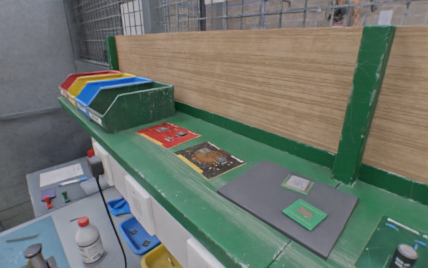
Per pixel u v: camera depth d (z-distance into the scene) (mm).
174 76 640
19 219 1621
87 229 664
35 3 1379
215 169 363
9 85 1396
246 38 427
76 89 736
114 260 717
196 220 261
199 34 520
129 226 843
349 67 311
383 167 310
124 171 417
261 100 438
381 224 248
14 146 1494
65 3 1438
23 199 1608
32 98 1497
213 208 280
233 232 245
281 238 237
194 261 268
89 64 1342
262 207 274
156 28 748
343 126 308
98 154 510
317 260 212
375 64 263
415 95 265
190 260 276
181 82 622
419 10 4286
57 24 1486
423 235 232
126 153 416
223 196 299
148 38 695
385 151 304
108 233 819
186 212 274
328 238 229
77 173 1277
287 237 238
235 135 496
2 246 751
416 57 256
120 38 849
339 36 310
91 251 674
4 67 1357
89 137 1828
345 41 306
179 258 324
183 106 636
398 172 298
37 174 1264
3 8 1283
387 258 208
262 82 426
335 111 340
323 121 358
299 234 234
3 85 1375
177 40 588
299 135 396
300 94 375
